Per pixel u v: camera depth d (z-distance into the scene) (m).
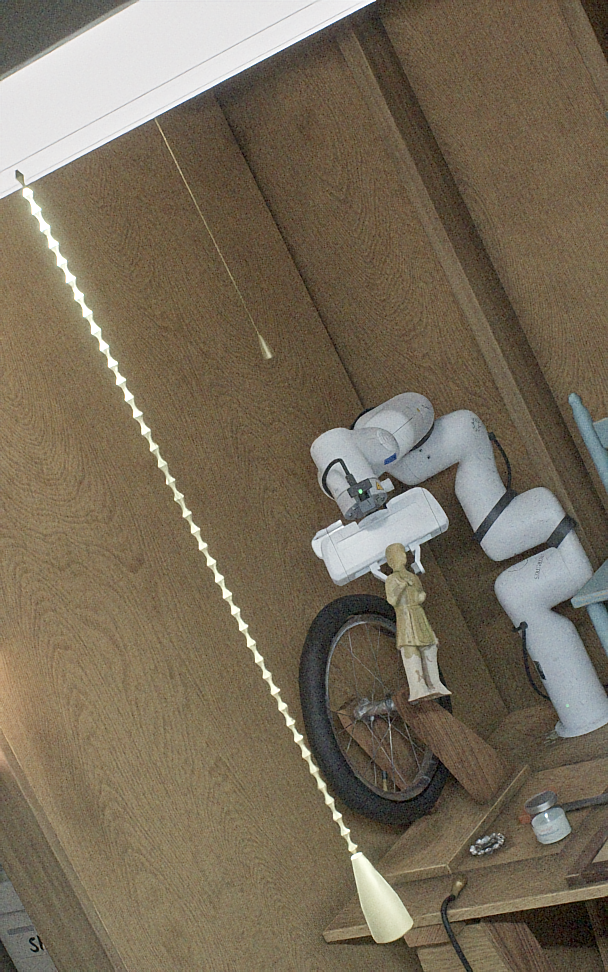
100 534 2.993
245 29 0.486
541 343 3.529
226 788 3.059
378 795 3.115
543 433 3.492
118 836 2.848
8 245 3.008
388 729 3.165
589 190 3.369
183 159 3.417
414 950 3.318
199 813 2.996
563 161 3.373
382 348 3.701
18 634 2.802
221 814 3.034
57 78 0.510
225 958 2.953
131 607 3.002
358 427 3.340
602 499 3.589
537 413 3.495
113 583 2.986
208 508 3.211
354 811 3.294
